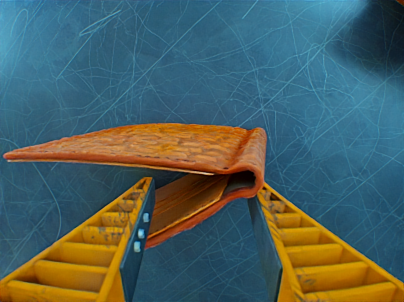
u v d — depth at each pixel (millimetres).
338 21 257
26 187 336
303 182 281
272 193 142
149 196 144
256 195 141
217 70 282
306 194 282
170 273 316
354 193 273
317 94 269
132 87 298
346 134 269
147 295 325
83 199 323
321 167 276
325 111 270
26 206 340
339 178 274
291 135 278
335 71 264
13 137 332
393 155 262
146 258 318
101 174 315
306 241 110
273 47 271
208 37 280
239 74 279
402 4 240
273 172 285
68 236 103
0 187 345
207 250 305
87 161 142
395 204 267
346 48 259
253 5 269
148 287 323
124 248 99
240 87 281
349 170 272
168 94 293
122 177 311
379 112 261
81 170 319
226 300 309
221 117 287
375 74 257
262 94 278
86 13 298
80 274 86
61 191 327
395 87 255
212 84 285
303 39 265
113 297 81
